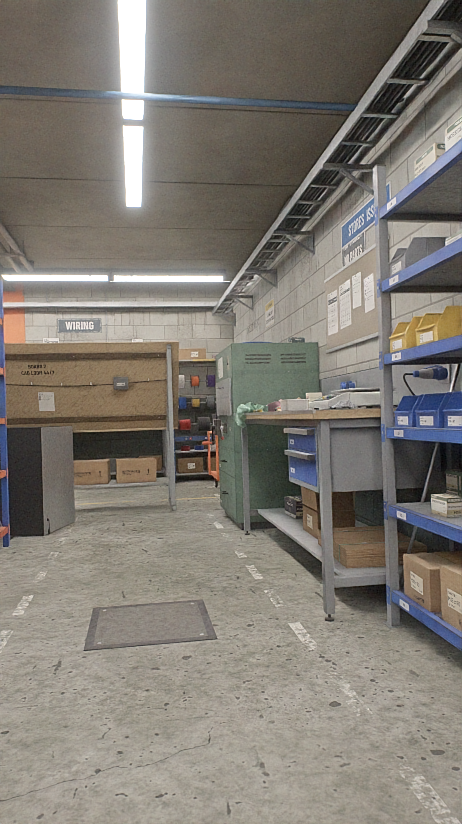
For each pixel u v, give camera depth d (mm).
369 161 3598
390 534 2452
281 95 3627
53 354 5638
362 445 2608
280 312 5870
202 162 4551
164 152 4359
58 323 8266
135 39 2836
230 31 3008
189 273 7802
